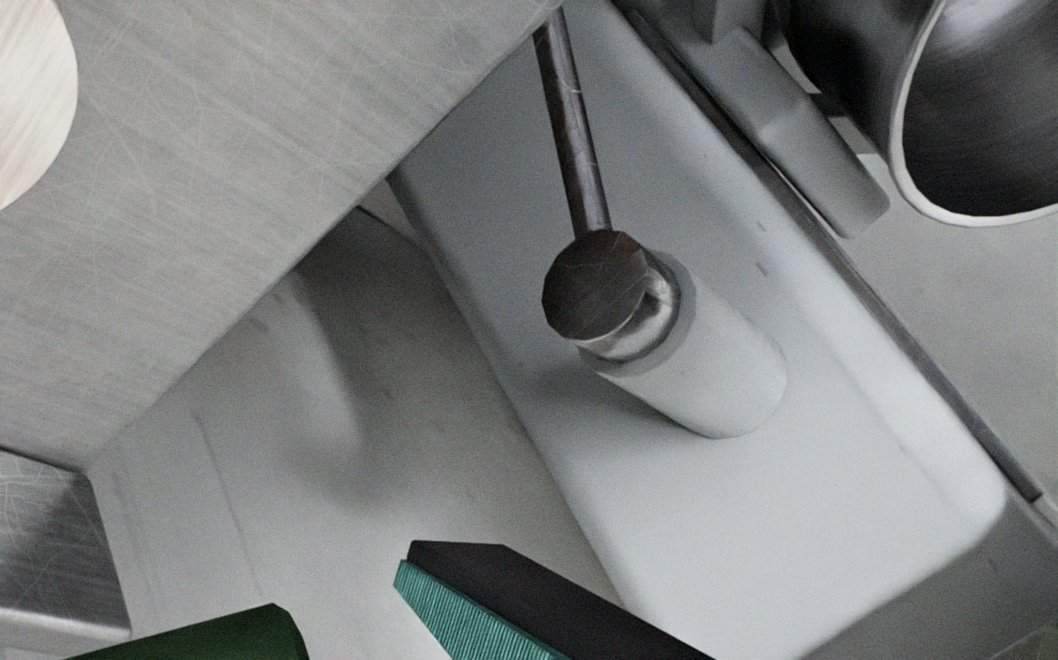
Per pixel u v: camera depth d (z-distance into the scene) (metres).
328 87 0.288
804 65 0.587
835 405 0.450
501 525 0.731
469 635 0.100
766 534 0.454
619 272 0.394
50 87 0.251
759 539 0.455
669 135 0.530
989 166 0.619
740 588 0.455
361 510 0.606
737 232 0.495
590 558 0.811
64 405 0.341
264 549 0.514
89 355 0.329
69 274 0.305
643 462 0.495
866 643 0.421
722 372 0.428
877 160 1.014
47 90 0.252
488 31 0.292
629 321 0.389
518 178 0.576
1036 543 0.401
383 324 0.807
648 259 0.392
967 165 0.617
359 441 0.657
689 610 0.465
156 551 0.457
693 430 0.476
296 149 0.299
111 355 0.332
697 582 0.466
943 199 0.584
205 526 0.492
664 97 0.541
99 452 0.363
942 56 0.663
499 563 0.107
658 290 0.393
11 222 0.286
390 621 0.555
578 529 0.831
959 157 0.620
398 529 0.623
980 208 0.594
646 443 0.496
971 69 0.657
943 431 0.429
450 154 0.609
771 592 0.447
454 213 0.597
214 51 0.269
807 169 0.566
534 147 0.575
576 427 0.519
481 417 0.832
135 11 0.255
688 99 0.548
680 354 0.408
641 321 0.392
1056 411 0.878
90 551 0.343
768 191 0.525
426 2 0.279
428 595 0.104
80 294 0.311
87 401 0.343
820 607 0.434
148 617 0.428
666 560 0.477
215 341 0.343
